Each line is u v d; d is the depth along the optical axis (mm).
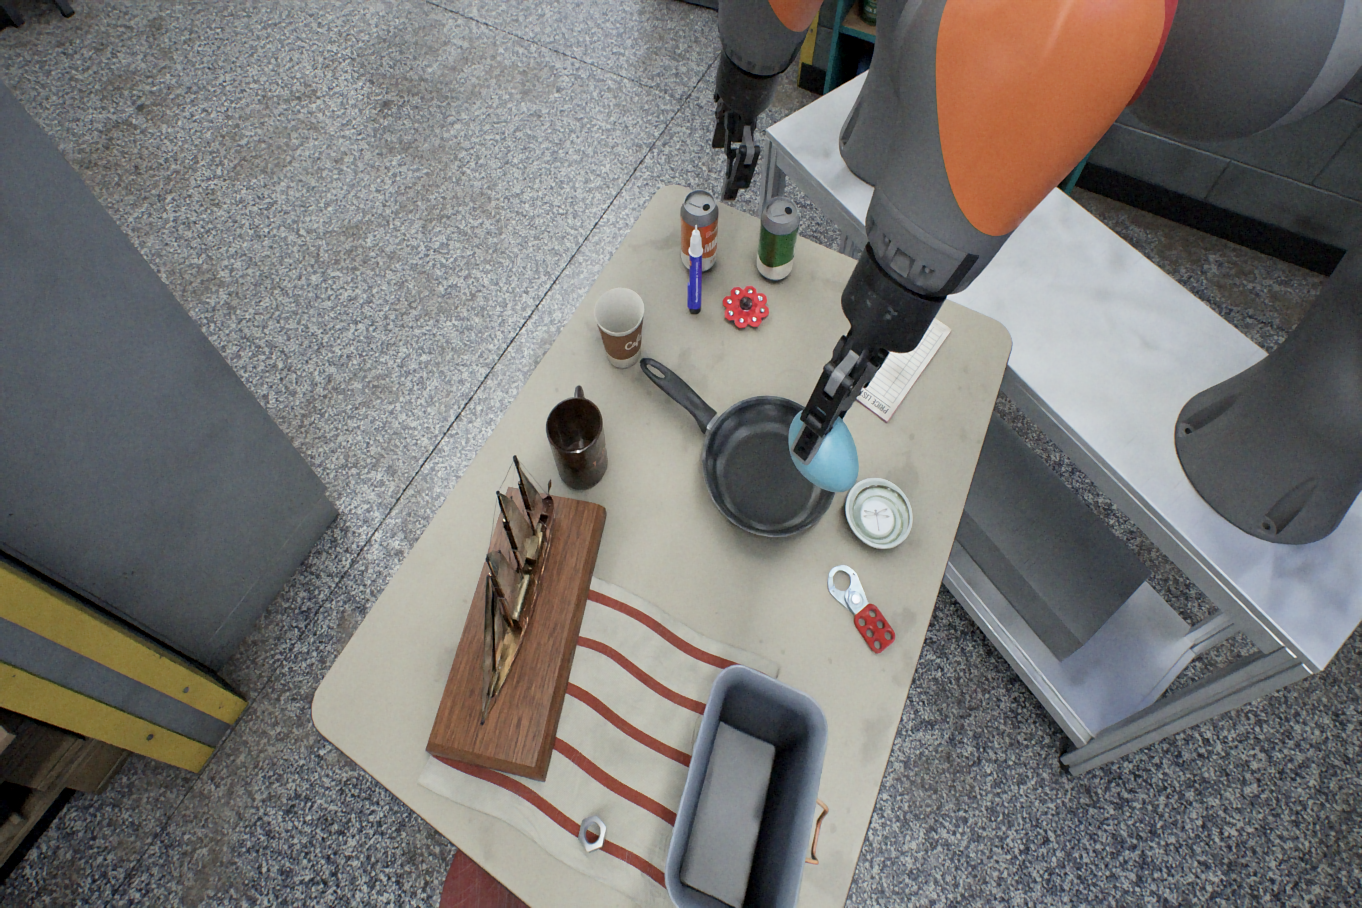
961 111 425
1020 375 1127
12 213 990
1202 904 1380
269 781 1531
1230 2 427
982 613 1526
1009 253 1254
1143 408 1091
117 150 2577
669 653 889
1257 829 1440
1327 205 2023
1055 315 1184
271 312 2181
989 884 1405
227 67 2809
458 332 2123
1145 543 1743
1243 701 1022
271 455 1568
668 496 996
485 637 740
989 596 1533
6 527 1124
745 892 760
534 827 797
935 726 1551
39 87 2776
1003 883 1406
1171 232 2246
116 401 1214
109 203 2440
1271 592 947
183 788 1529
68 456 1173
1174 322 1171
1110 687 1435
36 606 1097
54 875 1455
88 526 1245
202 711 1493
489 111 2632
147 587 1397
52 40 2933
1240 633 1631
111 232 1115
